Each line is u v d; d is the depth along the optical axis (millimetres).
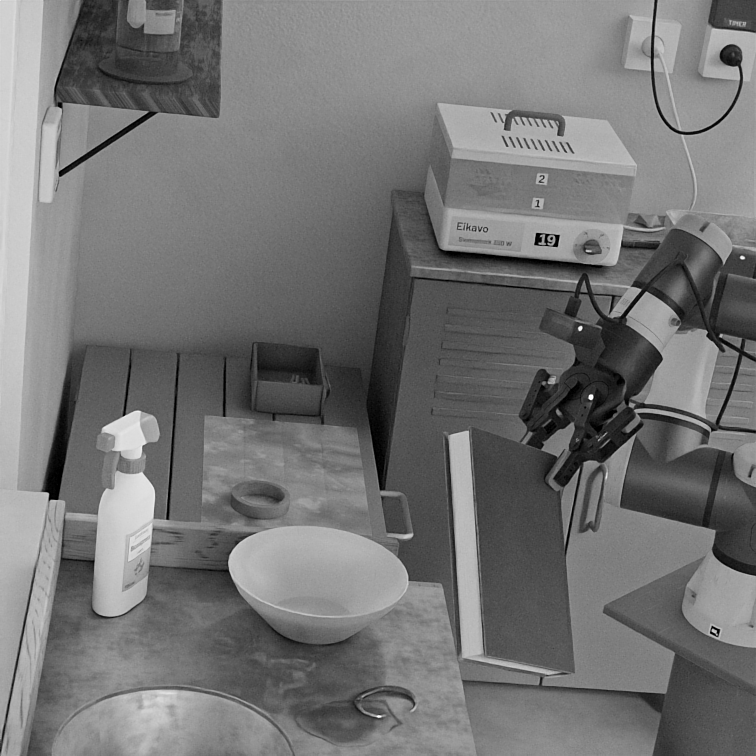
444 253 3028
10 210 2149
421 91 3260
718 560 2078
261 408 3128
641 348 1804
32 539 2188
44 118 2210
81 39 2565
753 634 2062
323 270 3382
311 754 1843
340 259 3376
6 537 2185
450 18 3211
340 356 3454
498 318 3008
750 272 2094
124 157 3268
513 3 3208
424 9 3201
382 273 3393
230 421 3086
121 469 1980
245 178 3300
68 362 3286
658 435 2058
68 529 2114
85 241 3326
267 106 3250
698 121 3320
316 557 2129
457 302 2995
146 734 1695
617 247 3027
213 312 3400
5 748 1673
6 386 2238
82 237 3322
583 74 3269
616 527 3187
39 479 2739
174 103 2357
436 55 3235
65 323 3078
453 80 3256
